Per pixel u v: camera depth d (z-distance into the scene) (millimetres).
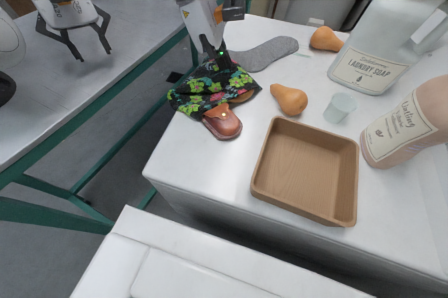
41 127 438
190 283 313
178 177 426
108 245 335
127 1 720
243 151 463
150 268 321
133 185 1336
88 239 1167
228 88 511
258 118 514
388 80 518
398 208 410
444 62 517
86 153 1444
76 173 1365
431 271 359
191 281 314
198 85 503
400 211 407
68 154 1435
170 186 435
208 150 461
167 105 1697
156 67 1935
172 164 440
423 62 564
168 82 1836
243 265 349
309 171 437
